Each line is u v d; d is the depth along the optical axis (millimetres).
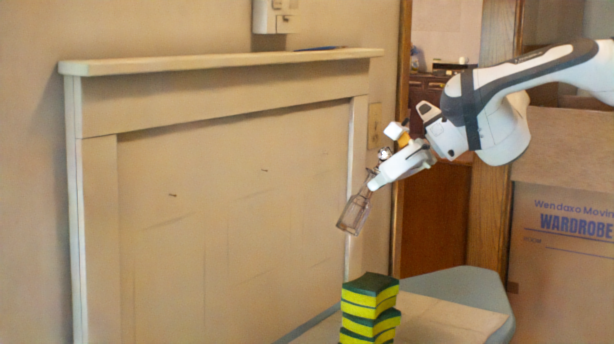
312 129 1658
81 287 1130
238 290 1487
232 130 1409
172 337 1330
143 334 1264
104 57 1145
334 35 1730
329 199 1761
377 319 1315
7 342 1053
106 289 1162
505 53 2927
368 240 2011
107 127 1122
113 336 1187
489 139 1254
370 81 1912
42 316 1101
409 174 1468
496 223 3047
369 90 1913
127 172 1188
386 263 2128
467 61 8541
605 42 1175
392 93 2032
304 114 1622
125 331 1226
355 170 1830
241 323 1509
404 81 2057
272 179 1544
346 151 1805
